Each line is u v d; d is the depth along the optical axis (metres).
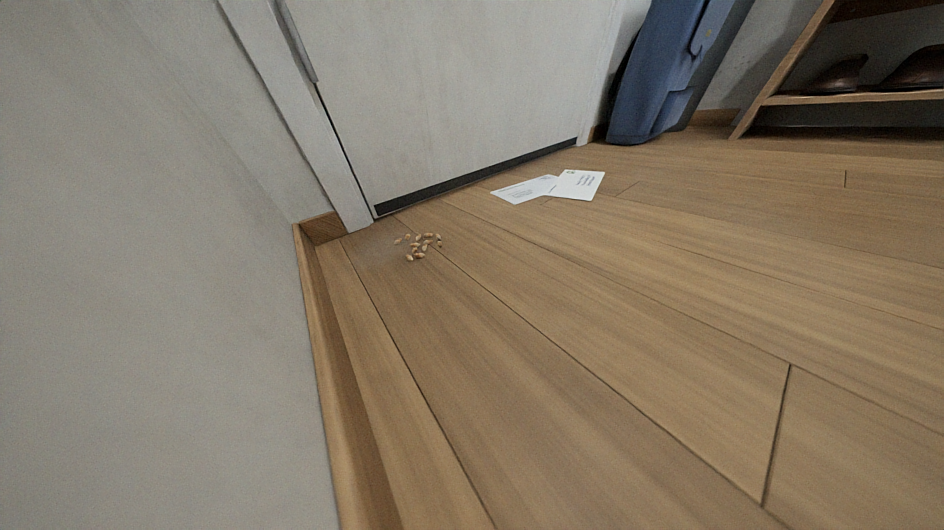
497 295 0.271
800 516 0.118
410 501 0.139
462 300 0.271
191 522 0.054
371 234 0.441
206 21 0.242
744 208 0.366
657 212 0.387
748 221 0.336
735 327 0.205
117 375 0.056
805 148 0.555
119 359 0.058
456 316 0.252
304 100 0.314
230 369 0.091
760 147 0.599
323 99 0.333
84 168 0.079
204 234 0.126
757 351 0.187
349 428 0.134
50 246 0.058
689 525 0.120
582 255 0.315
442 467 0.150
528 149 0.677
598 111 0.809
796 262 0.260
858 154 0.490
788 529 0.116
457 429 0.166
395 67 0.368
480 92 0.484
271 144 0.323
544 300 0.257
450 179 0.550
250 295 0.136
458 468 0.149
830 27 0.620
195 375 0.075
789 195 0.383
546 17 0.491
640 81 0.655
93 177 0.081
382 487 0.132
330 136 0.361
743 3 0.625
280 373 0.121
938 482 0.122
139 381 0.060
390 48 0.351
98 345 0.056
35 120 0.073
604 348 0.203
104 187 0.083
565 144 0.780
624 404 0.167
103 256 0.069
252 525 0.066
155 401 0.061
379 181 0.447
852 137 0.582
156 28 0.227
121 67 0.143
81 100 0.096
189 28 0.238
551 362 0.198
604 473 0.139
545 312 0.243
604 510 0.127
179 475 0.057
